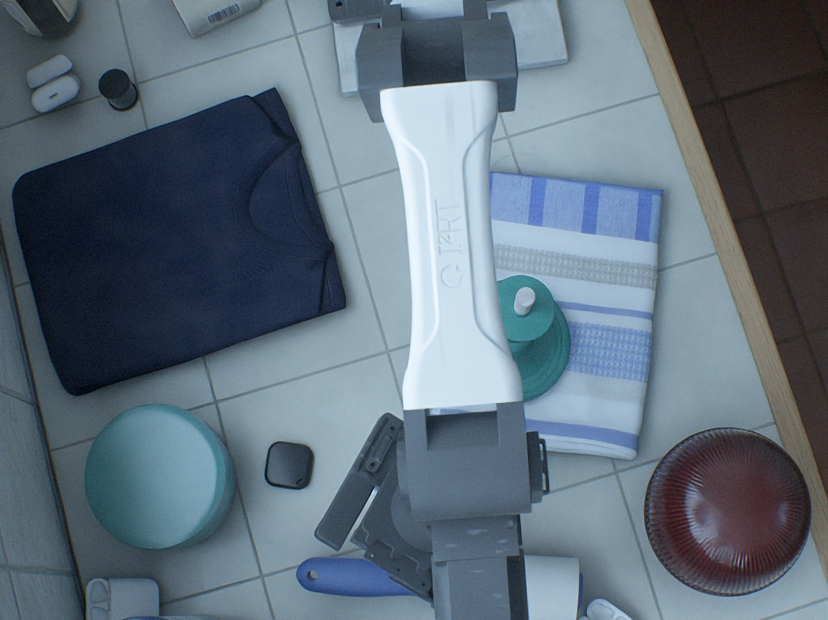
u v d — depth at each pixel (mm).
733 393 1067
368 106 771
